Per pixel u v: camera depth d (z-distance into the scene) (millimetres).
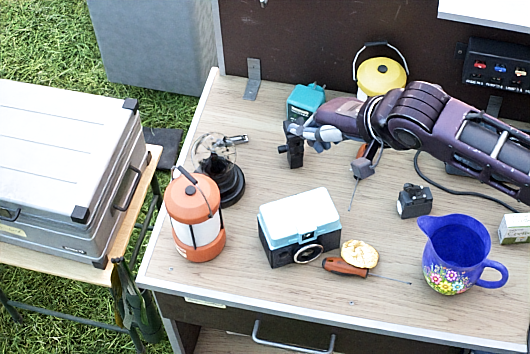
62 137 1541
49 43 2634
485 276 1221
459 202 1307
